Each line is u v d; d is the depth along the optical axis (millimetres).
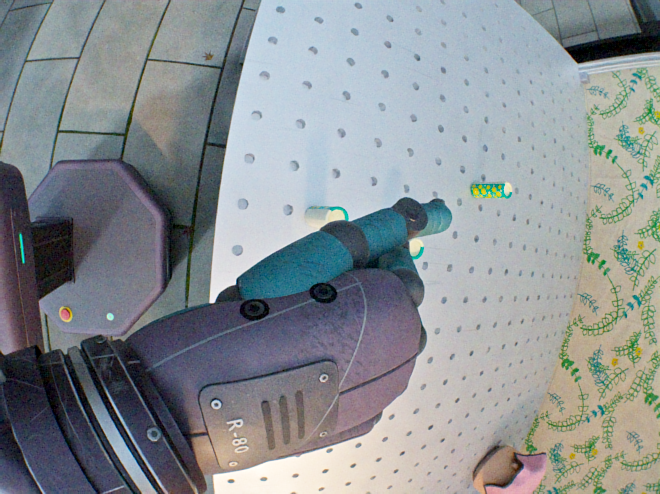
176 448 57
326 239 109
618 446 419
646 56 363
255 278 95
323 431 90
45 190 620
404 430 481
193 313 82
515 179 499
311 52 347
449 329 479
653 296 439
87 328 716
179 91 945
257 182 338
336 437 109
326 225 119
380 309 96
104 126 859
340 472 445
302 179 356
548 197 553
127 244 742
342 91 358
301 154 352
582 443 529
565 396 632
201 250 1061
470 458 596
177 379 69
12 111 670
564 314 657
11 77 627
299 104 342
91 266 706
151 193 798
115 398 52
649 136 437
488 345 530
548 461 609
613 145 551
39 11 597
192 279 1062
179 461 55
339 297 93
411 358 107
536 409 696
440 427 519
